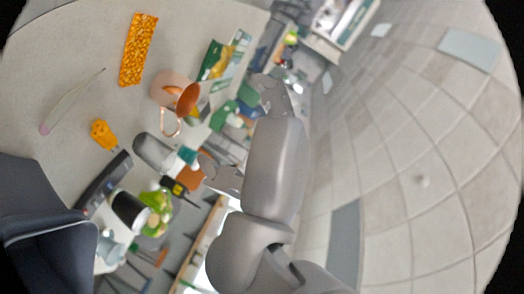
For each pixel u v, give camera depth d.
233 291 0.070
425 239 0.585
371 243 1.152
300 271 0.069
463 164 0.455
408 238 0.768
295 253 2.274
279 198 0.096
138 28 0.130
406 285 0.468
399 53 1.806
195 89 0.317
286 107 0.133
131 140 0.272
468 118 0.434
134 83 0.191
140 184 0.387
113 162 0.225
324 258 1.639
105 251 0.189
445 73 0.743
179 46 0.258
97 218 0.208
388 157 1.553
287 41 1.402
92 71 0.108
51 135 0.073
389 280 0.660
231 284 0.071
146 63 0.204
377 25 2.936
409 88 1.460
